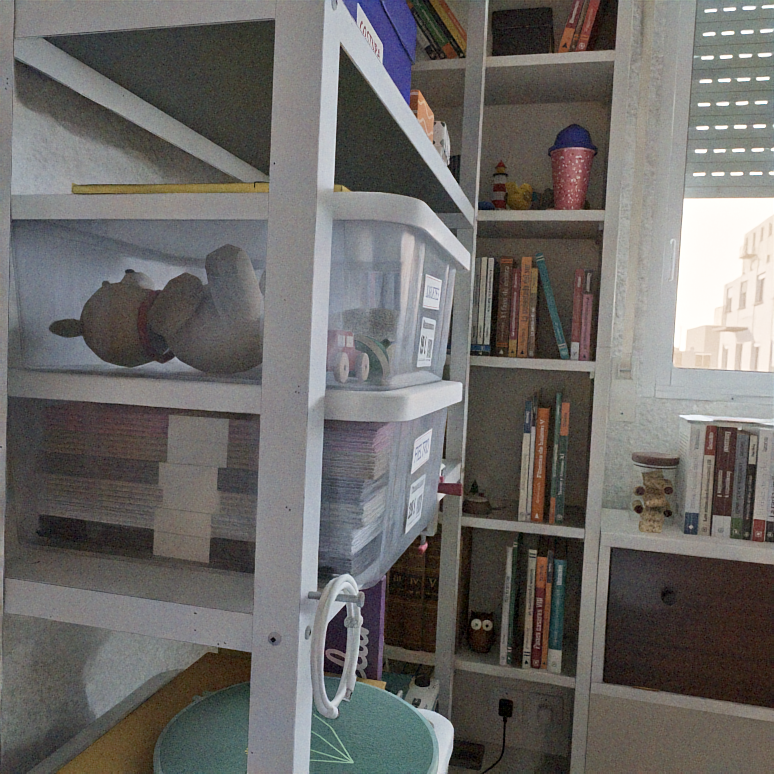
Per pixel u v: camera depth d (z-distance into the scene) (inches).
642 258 65.21
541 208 64.16
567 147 58.07
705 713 56.94
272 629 21.27
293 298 20.69
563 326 66.97
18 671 32.02
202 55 26.46
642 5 64.36
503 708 68.50
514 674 60.22
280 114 20.57
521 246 67.65
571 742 59.75
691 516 57.95
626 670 57.88
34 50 25.26
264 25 23.74
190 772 27.27
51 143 32.09
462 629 65.69
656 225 65.24
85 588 23.01
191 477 25.82
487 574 69.70
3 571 23.64
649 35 63.03
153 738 30.39
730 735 56.54
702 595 56.21
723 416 64.02
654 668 57.33
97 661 37.57
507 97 65.47
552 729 68.38
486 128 68.03
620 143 56.41
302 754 22.05
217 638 21.88
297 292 20.65
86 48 26.32
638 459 60.51
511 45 58.70
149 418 26.51
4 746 31.46
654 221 65.27
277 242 20.75
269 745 21.45
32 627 32.72
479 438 69.37
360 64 24.07
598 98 64.65
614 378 66.05
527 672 59.94
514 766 66.32
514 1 66.92
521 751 68.90
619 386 65.97
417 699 50.19
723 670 56.04
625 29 55.99
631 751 58.49
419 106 38.12
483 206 60.71
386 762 28.54
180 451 26.00
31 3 22.65
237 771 27.47
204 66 27.51
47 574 24.13
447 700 55.59
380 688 34.76
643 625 57.41
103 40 25.54
